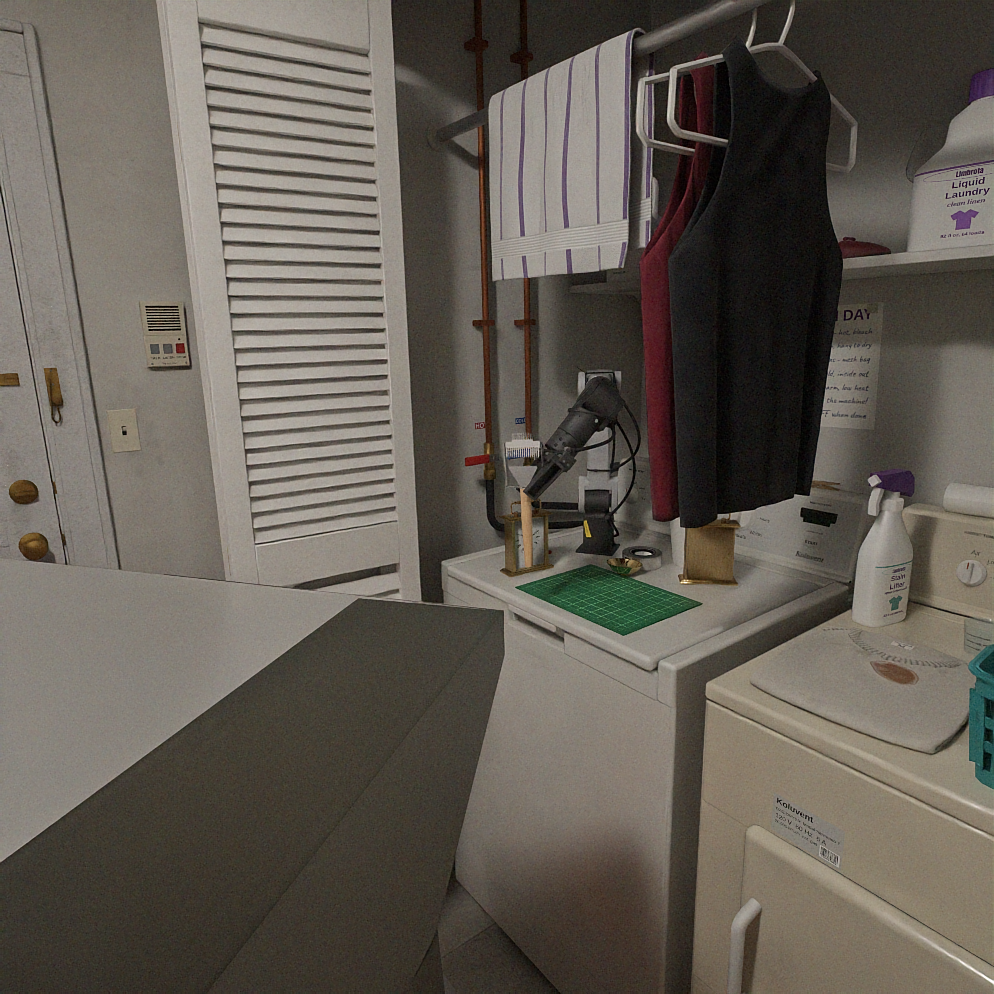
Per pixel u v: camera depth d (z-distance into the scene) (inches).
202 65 43.20
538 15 64.13
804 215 38.08
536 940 60.15
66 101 64.74
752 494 39.72
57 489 68.92
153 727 12.93
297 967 17.07
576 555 63.59
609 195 44.44
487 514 69.11
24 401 66.75
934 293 55.43
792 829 37.22
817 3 59.10
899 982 32.26
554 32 65.52
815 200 38.38
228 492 48.80
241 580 50.43
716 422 37.83
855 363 61.19
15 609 18.85
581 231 47.16
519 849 60.06
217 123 44.31
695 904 44.14
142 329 71.57
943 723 34.40
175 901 12.94
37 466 68.29
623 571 56.95
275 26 44.87
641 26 71.91
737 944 37.76
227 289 46.59
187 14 42.27
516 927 62.58
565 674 51.02
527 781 57.36
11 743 12.52
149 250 70.96
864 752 33.41
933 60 53.02
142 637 16.87
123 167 68.37
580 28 67.26
